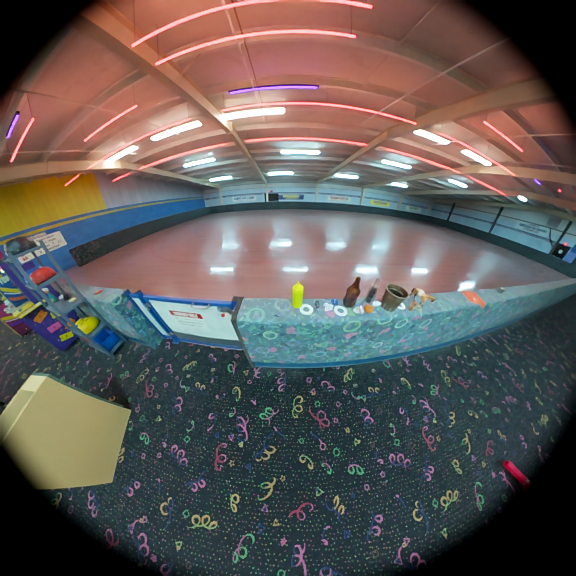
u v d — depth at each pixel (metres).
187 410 0.852
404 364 1.118
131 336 1.215
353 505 0.317
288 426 0.809
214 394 1.008
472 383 0.709
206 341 1.371
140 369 1.080
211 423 0.796
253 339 0.898
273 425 0.818
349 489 0.402
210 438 0.698
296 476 0.510
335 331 0.810
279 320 0.785
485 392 0.583
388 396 0.896
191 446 0.623
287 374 1.203
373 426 0.722
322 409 0.905
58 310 0.605
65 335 0.970
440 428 0.542
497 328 1.076
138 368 1.083
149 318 1.238
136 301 1.081
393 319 0.745
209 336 1.299
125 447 0.471
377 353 1.042
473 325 0.878
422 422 0.633
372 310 0.760
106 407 0.533
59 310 0.613
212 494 0.384
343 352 0.997
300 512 0.323
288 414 0.890
